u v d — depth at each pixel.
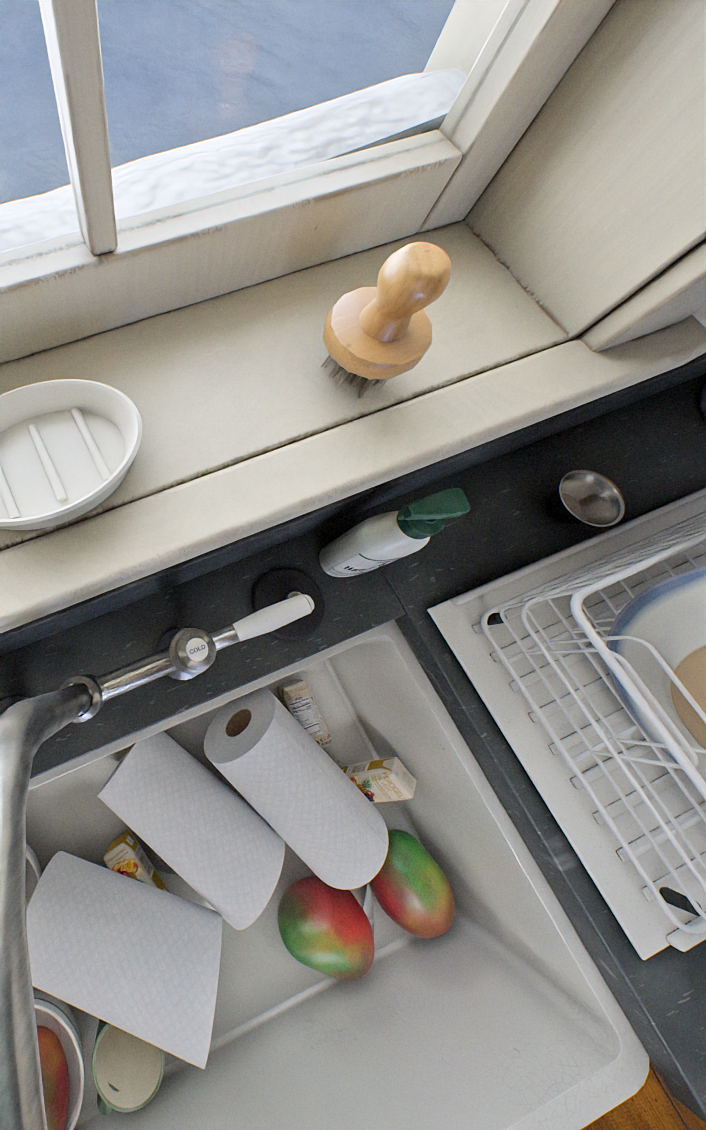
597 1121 0.967
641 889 0.356
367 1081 0.410
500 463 0.500
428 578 0.454
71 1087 0.471
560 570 0.447
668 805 0.376
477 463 0.485
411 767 0.527
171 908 0.458
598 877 0.359
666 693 0.335
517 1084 0.364
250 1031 0.507
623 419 0.519
